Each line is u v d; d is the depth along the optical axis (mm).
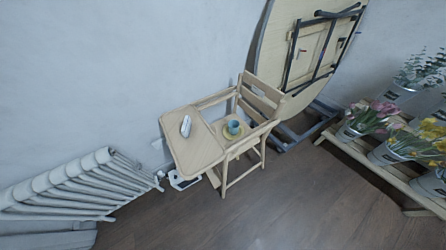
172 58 601
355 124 1097
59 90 464
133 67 541
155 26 492
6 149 491
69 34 395
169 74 643
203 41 627
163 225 976
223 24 626
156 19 481
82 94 507
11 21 331
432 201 870
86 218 810
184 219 997
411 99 1113
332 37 1038
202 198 1090
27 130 488
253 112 795
